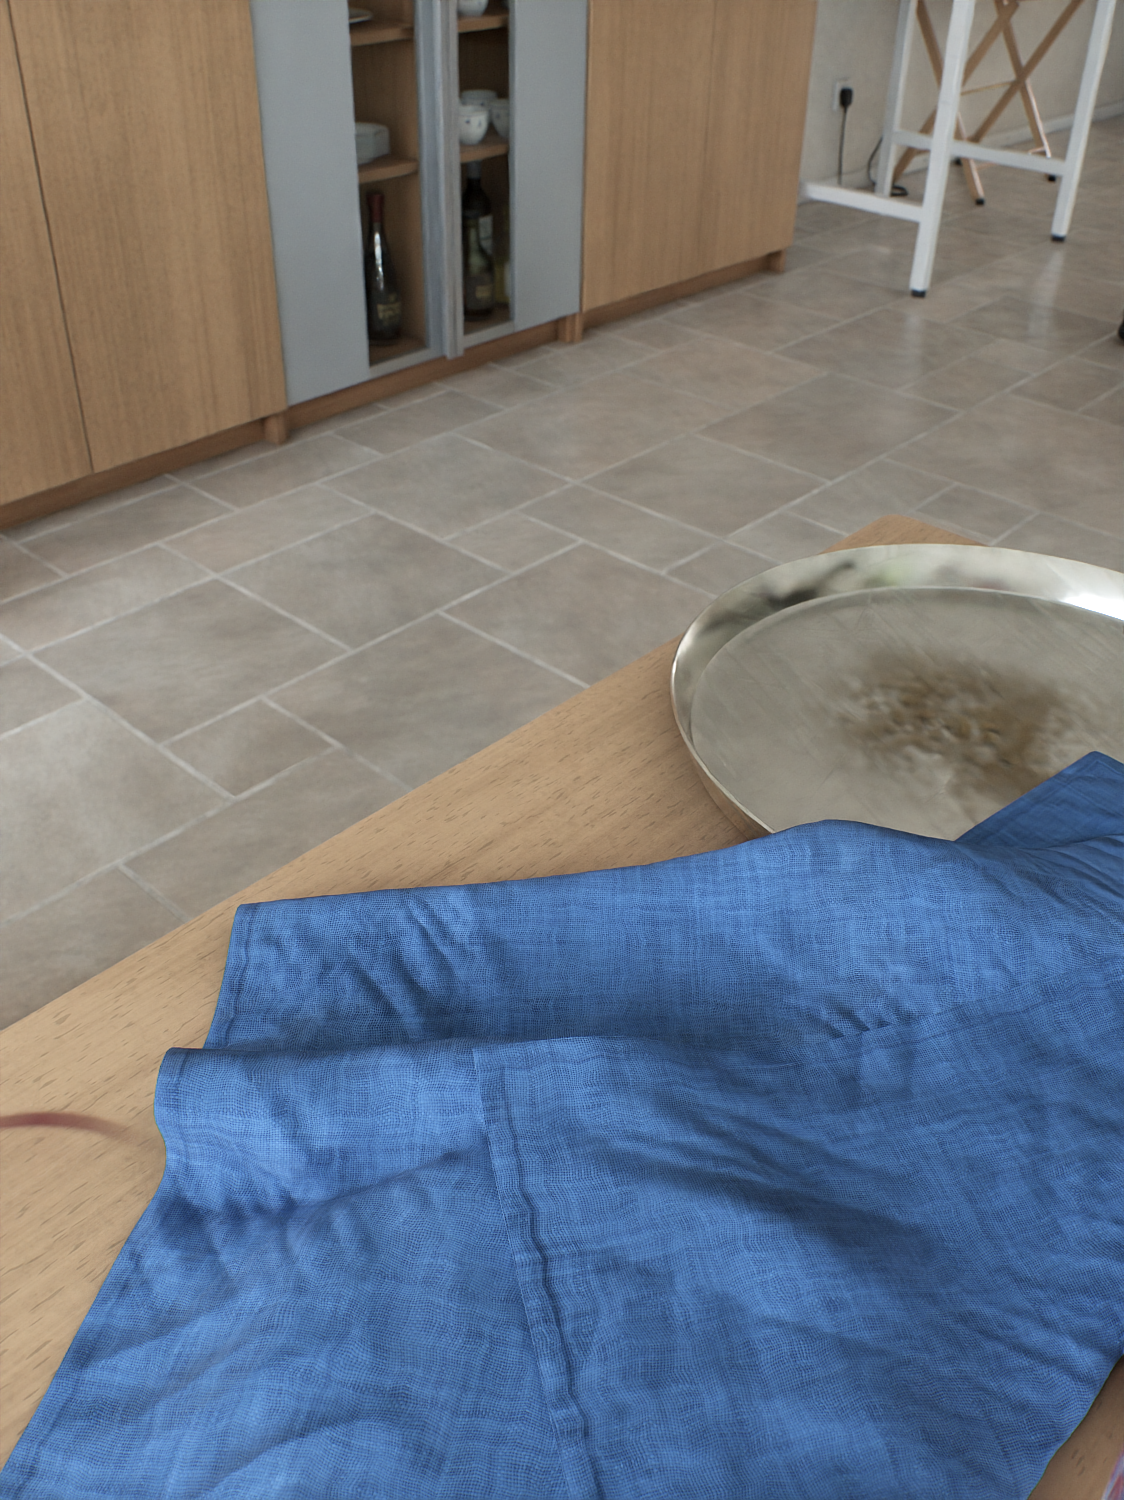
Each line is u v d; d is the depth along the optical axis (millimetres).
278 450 2537
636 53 2805
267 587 2100
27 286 2041
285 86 2238
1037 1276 345
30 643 1952
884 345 3100
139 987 436
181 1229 358
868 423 2706
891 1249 346
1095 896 444
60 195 2021
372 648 1958
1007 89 4494
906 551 657
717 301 3342
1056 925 430
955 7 3037
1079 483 2492
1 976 1405
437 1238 335
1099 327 3255
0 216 1966
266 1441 294
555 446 2575
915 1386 309
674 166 3040
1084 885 449
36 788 1670
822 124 4127
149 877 1539
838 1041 411
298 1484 285
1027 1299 339
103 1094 400
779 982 437
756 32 3061
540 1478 288
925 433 2673
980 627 633
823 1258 335
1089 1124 386
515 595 2095
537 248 2835
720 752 546
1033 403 2821
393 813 513
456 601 2077
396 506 2346
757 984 438
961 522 2342
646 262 3104
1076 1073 403
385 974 437
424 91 2456
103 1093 400
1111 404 2830
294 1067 369
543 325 3023
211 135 2166
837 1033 415
